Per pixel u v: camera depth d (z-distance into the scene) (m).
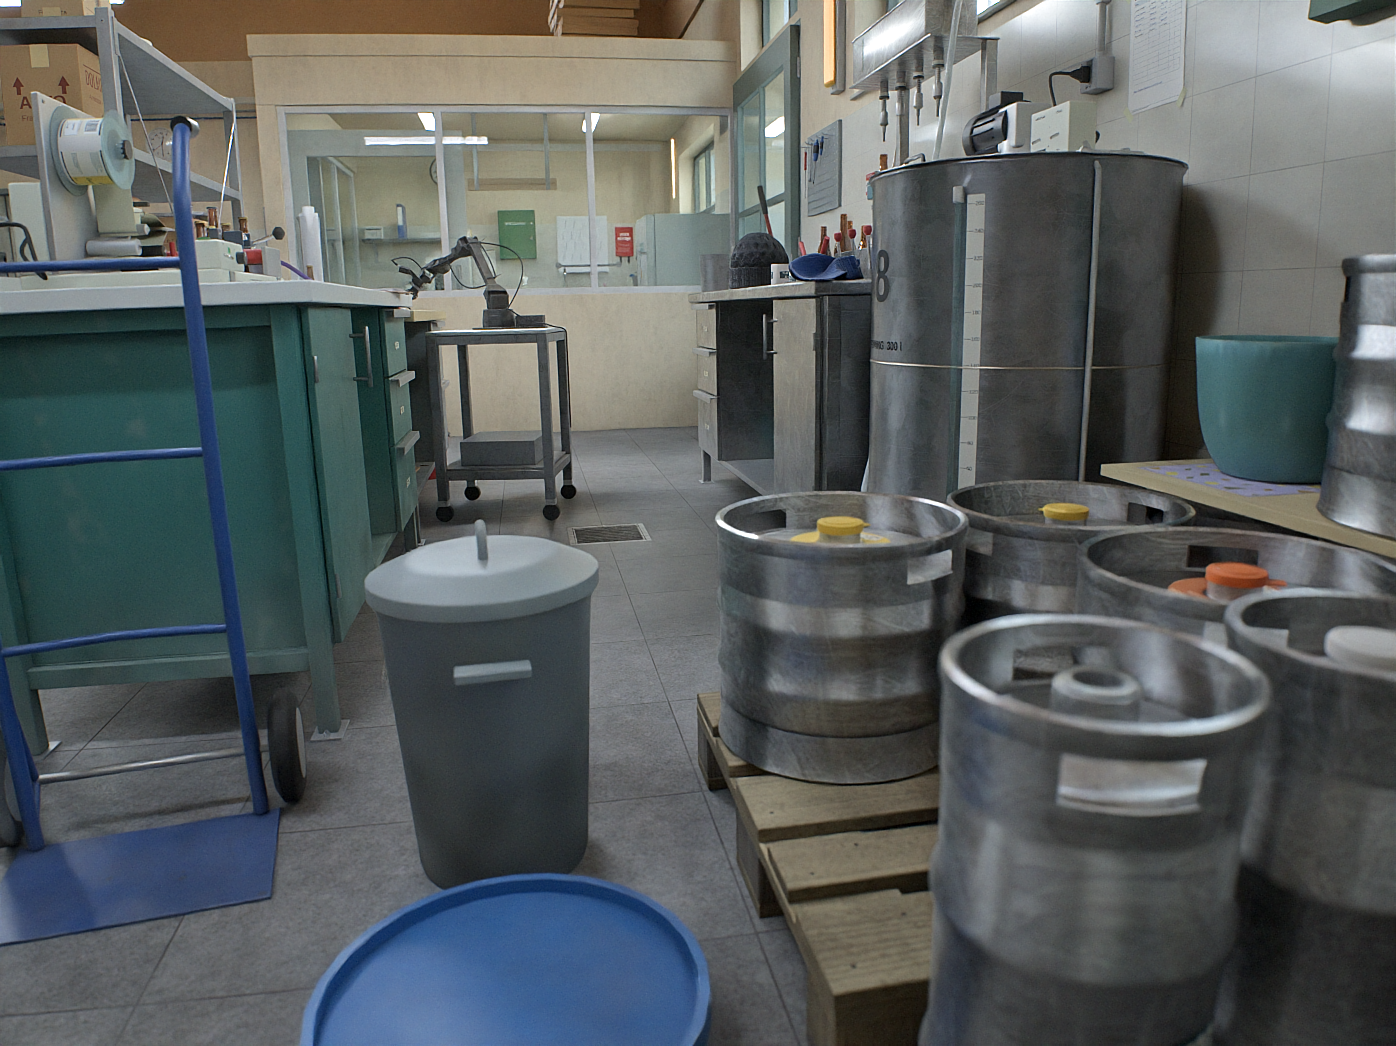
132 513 1.759
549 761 1.323
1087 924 0.627
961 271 1.916
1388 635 0.761
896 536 1.552
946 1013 0.734
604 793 1.641
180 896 1.333
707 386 4.201
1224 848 0.626
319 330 1.836
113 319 1.650
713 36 6.965
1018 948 0.654
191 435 1.750
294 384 1.727
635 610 2.647
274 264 2.134
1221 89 1.972
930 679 1.370
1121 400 1.924
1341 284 1.708
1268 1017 0.754
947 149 3.302
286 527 1.819
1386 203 1.595
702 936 1.255
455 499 4.277
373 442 2.780
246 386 1.751
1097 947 0.628
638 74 6.207
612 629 2.492
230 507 1.791
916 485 2.083
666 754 1.783
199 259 1.735
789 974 1.176
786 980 1.166
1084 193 1.813
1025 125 2.062
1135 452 1.971
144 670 1.791
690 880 1.382
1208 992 0.660
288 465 1.755
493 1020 0.963
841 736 1.351
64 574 1.758
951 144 3.269
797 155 5.029
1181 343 2.170
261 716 1.973
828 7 4.197
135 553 1.775
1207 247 2.059
